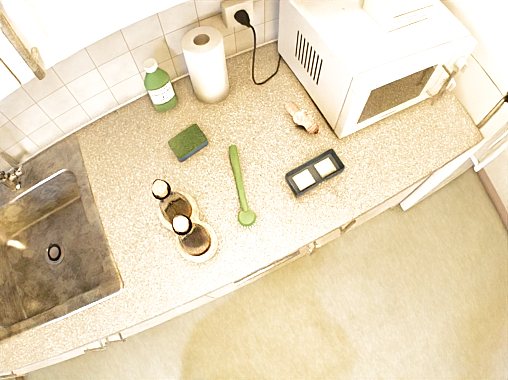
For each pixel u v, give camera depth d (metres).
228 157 0.946
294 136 0.961
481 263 1.684
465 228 1.759
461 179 1.858
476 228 1.754
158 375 1.566
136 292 0.834
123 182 0.933
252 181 0.921
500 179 1.659
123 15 0.391
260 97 1.006
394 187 0.903
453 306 1.617
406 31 0.754
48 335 0.792
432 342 1.561
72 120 0.950
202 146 0.944
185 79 1.038
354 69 0.711
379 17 0.741
